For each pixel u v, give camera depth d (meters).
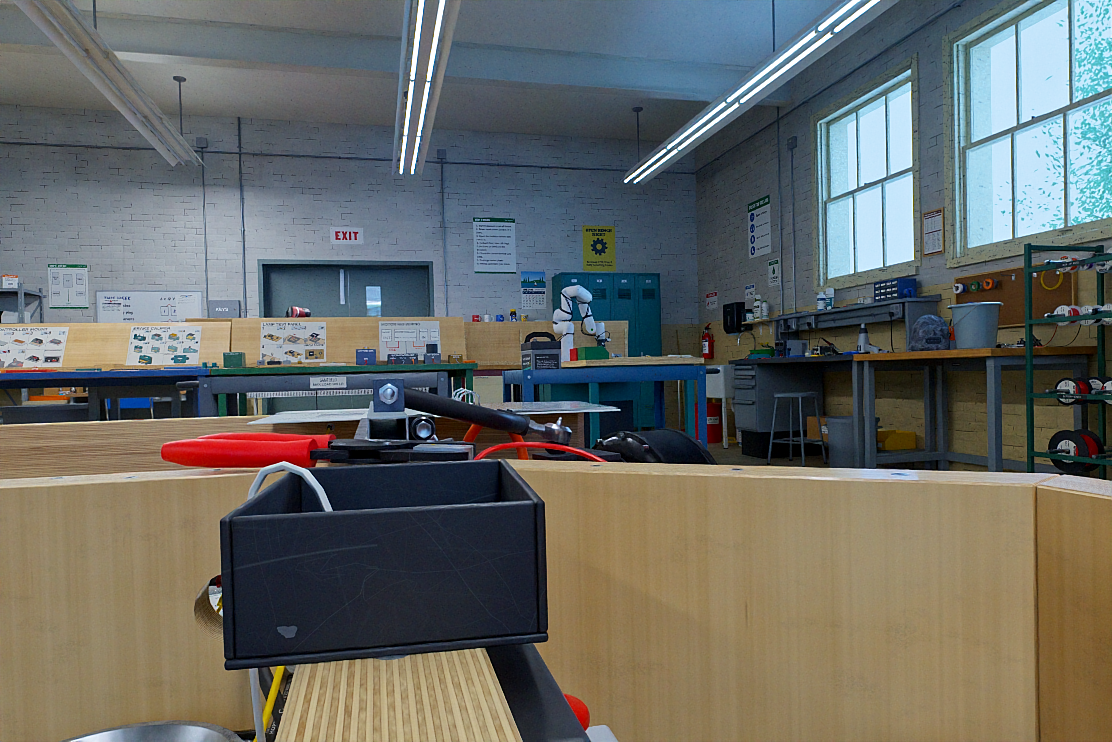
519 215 8.561
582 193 8.744
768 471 0.452
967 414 5.012
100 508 0.485
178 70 6.589
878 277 5.804
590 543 0.480
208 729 0.443
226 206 7.792
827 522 0.422
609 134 8.674
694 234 9.100
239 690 0.507
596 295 8.465
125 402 6.781
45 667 0.478
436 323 5.100
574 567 0.485
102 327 4.603
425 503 0.255
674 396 9.059
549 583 0.493
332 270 8.322
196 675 0.500
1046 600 0.377
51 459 1.217
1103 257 3.486
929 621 0.403
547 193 8.640
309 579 0.165
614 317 8.384
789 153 7.045
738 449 7.234
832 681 0.424
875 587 0.413
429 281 8.318
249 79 6.826
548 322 5.983
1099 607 0.349
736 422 6.772
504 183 8.514
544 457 0.937
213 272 7.768
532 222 8.600
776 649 0.435
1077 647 0.361
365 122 8.056
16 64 6.382
